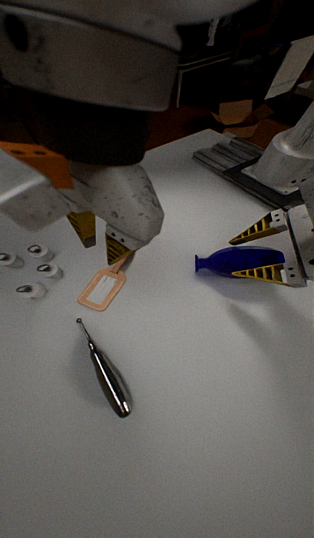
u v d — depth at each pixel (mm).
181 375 261
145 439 231
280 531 192
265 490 206
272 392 246
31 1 51
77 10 52
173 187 438
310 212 159
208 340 280
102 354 266
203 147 503
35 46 58
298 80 1918
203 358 269
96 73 63
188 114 2256
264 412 237
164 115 2279
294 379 251
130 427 238
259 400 243
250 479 210
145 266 344
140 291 322
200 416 239
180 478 214
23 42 58
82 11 52
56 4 51
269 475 211
